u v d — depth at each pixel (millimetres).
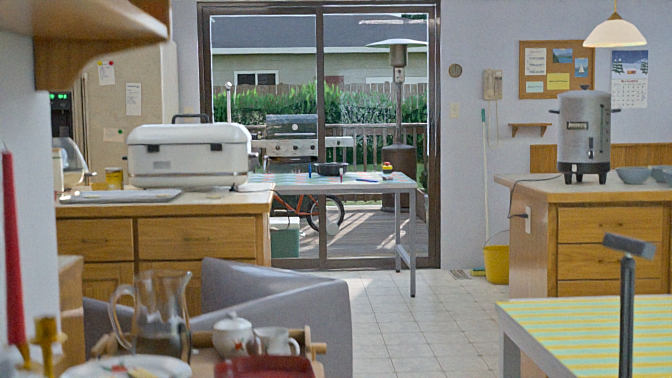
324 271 6340
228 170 3463
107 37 1261
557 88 6251
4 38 1162
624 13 6228
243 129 3584
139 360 1367
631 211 3331
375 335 4569
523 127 6280
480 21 6186
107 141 5382
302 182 5497
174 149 3444
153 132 3449
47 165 1350
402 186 5362
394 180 5551
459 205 6318
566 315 2178
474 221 6336
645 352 1849
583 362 1783
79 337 1980
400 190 5375
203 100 6181
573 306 2272
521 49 6202
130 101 5357
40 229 1307
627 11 6228
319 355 2494
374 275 6174
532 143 6296
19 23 1039
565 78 6246
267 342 1689
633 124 6316
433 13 6206
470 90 6234
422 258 6389
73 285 1936
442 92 6226
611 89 6274
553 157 6296
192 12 6084
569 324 2089
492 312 5037
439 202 6339
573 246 3335
